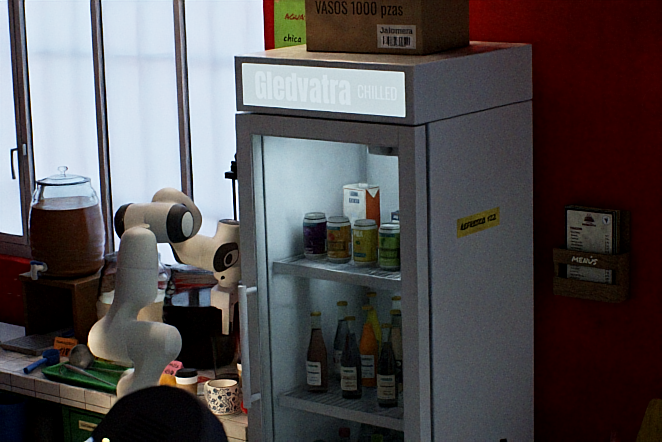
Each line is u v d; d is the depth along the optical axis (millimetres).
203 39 5539
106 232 5943
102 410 5176
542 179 4761
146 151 5785
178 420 2232
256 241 4646
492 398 4671
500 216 4606
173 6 5563
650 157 4543
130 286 4537
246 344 4658
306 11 4584
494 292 4622
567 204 4726
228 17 5457
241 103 4590
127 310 4554
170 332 4530
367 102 4333
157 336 4520
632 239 4621
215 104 5557
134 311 4584
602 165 4637
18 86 6089
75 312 5651
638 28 4496
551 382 4863
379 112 4315
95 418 5242
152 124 5746
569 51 4635
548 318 4831
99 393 5175
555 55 4664
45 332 5875
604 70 4580
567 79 4655
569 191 4715
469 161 4461
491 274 4601
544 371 4871
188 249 5007
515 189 4651
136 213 4631
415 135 4260
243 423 4856
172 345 4524
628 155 4582
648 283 4615
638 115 4542
